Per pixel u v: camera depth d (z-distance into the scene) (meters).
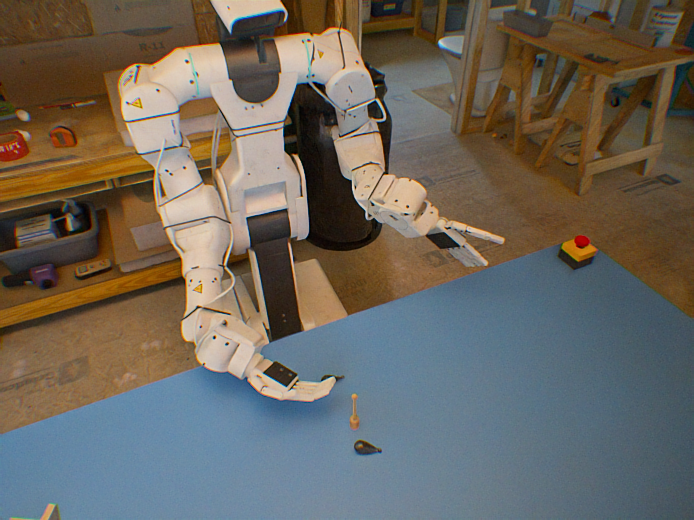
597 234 2.734
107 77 2.123
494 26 3.357
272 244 1.368
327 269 2.505
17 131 1.810
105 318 2.243
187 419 1.043
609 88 4.182
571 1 3.375
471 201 2.983
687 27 3.893
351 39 1.145
